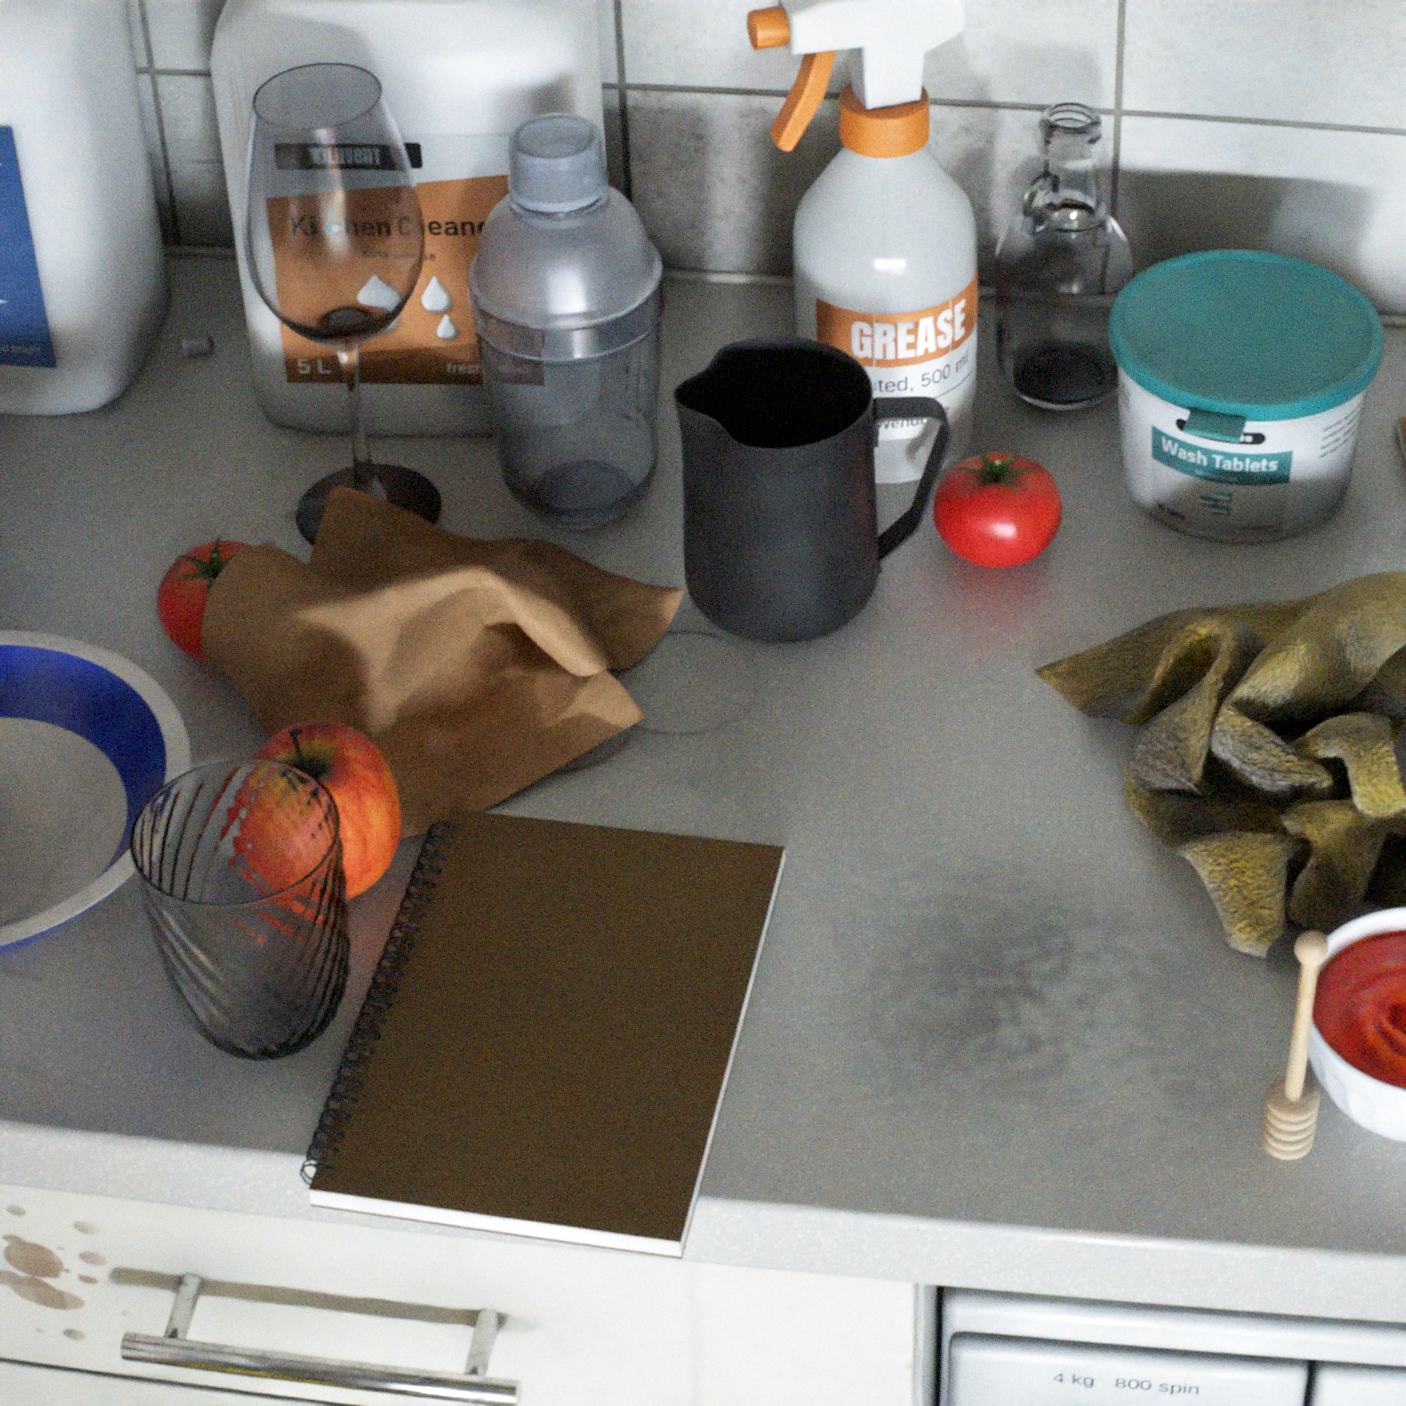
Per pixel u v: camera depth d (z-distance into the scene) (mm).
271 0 1412
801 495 1349
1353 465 1496
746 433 1427
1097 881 1292
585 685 1374
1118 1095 1204
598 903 1276
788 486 1345
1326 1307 1159
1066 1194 1168
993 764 1347
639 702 1386
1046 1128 1193
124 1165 1214
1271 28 1492
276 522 1493
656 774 1351
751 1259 1190
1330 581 1431
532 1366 1300
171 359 1600
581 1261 1248
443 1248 1257
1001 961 1260
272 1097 1219
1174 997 1241
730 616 1397
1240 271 1474
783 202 1601
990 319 1598
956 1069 1217
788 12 1353
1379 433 1515
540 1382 1307
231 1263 1287
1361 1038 1175
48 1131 1210
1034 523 1414
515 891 1283
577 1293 1263
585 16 1439
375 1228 1256
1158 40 1506
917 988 1251
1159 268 1475
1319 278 1468
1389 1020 1182
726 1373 1283
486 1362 1261
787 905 1288
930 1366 1352
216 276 1656
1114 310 1450
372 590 1343
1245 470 1421
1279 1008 1234
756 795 1338
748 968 1246
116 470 1530
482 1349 1263
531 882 1287
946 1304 1343
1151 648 1397
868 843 1314
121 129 1522
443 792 1344
